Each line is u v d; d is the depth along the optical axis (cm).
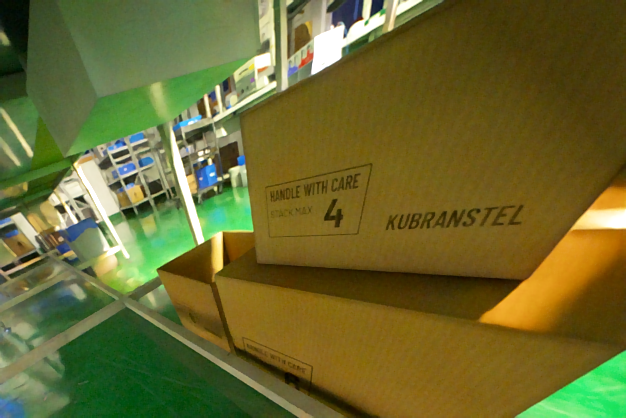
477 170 15.7
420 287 21.0
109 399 76.1
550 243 15.7
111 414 70.6
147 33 35.6
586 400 37.5
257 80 234.1
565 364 14.7
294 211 26.3
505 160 14.7
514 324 15.5
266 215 29.0
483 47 12.8
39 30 35.4
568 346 14.1
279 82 57.0
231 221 201.3
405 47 14.5
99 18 32.0
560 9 11.0
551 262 18.3
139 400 71.2
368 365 26.8
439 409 23.7
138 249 239.7
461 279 20.1
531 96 12.8
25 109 70.9
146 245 241.7
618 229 18.5
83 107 40.0
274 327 35.7
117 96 37.7
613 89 11.3
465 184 16.5
